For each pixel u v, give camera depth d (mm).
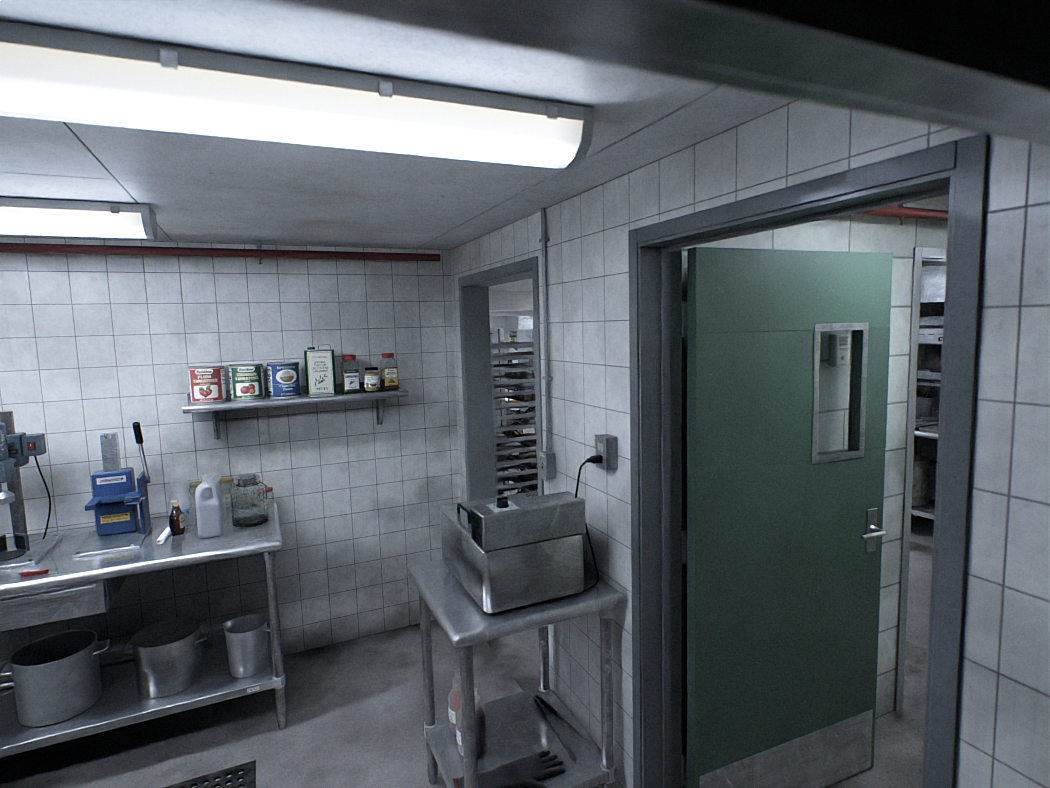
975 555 992
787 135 1276
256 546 2531
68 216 1985
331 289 3231
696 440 1868
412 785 2328
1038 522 907
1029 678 932
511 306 5891
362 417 3358
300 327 3181
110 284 2814
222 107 996
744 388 1924
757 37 293
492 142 1205
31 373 2718
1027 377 907
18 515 2545
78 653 2419
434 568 2227
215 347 3021
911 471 2583
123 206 2041
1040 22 450
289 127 1057
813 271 1995
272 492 3193
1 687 2607
